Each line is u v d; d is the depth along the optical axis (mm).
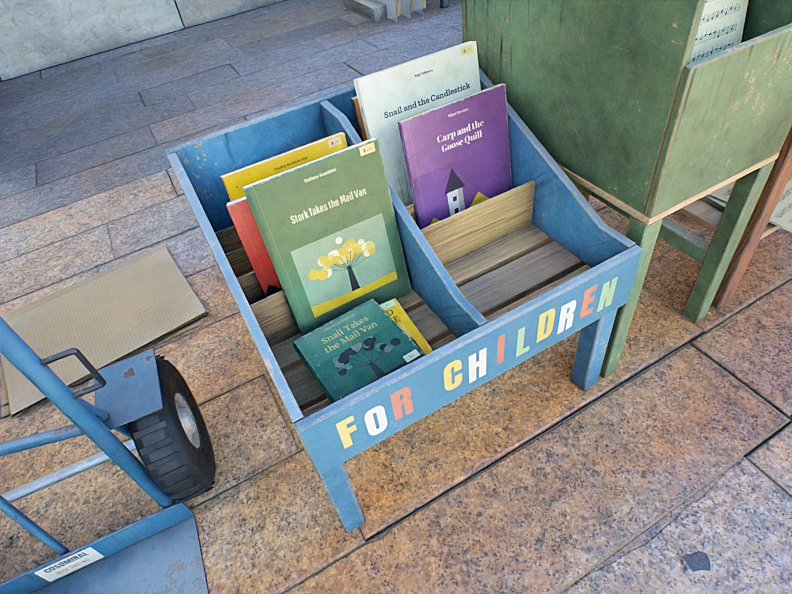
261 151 887
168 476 785
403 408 678
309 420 604
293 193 683
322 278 763
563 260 869
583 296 739
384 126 845
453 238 865
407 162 822
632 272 770
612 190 773
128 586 828
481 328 673
